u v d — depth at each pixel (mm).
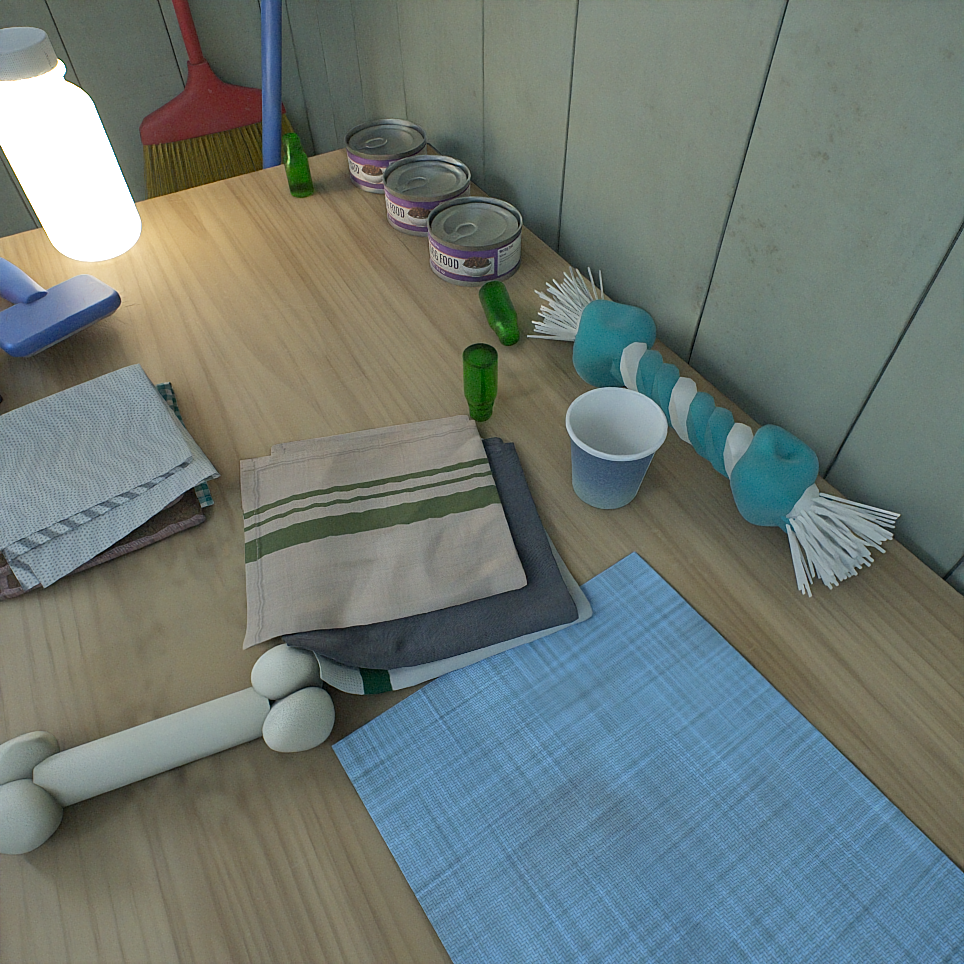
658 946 311
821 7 390
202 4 1116
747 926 316
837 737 371
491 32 680
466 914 320
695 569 439
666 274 591
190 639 411
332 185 752
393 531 444
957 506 435
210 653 405
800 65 414
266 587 426
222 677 396
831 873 329
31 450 477
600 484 447
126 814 351
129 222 653
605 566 441
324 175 766
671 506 470
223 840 343
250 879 332
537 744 368
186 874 333
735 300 533
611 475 437
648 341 513
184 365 568
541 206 720
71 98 575
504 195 778
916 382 427
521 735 372
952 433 419
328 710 358
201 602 427
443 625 404
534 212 737
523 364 564
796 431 529
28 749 339
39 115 560
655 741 369
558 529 459
